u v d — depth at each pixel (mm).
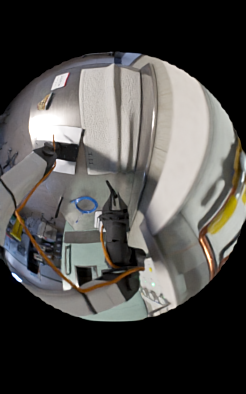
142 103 205
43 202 1399
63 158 272
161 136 200
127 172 382
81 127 239
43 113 152
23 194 88
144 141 273
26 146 696
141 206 404
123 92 173
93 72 86
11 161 599
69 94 142
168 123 155
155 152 249
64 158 273
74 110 193
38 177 132
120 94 178
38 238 1975
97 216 536
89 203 475
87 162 327
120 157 325
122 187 449
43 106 127
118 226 195
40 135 195
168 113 138
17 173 74
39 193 1249
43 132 193
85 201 459
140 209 417
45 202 1411
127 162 333
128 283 74
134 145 318
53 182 345
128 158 325
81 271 3840
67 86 111
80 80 106
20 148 653
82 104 184
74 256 571
